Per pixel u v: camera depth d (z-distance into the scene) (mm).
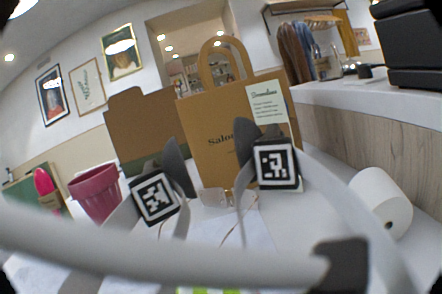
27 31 1352
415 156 219
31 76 2142
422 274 128
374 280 164
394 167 274
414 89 217
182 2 2164
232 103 433
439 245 142
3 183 2110
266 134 111
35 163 2428
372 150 329
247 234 331
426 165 198
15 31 1178
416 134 209
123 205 93
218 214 416
